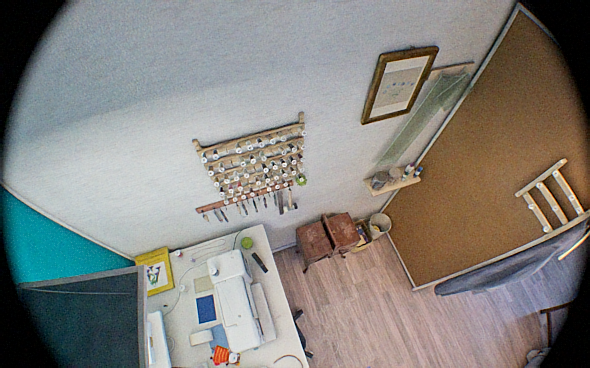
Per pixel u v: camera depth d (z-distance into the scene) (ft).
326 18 2.145
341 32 2.313
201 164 3.233
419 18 2.423
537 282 7.214
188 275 4.703
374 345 6.513
